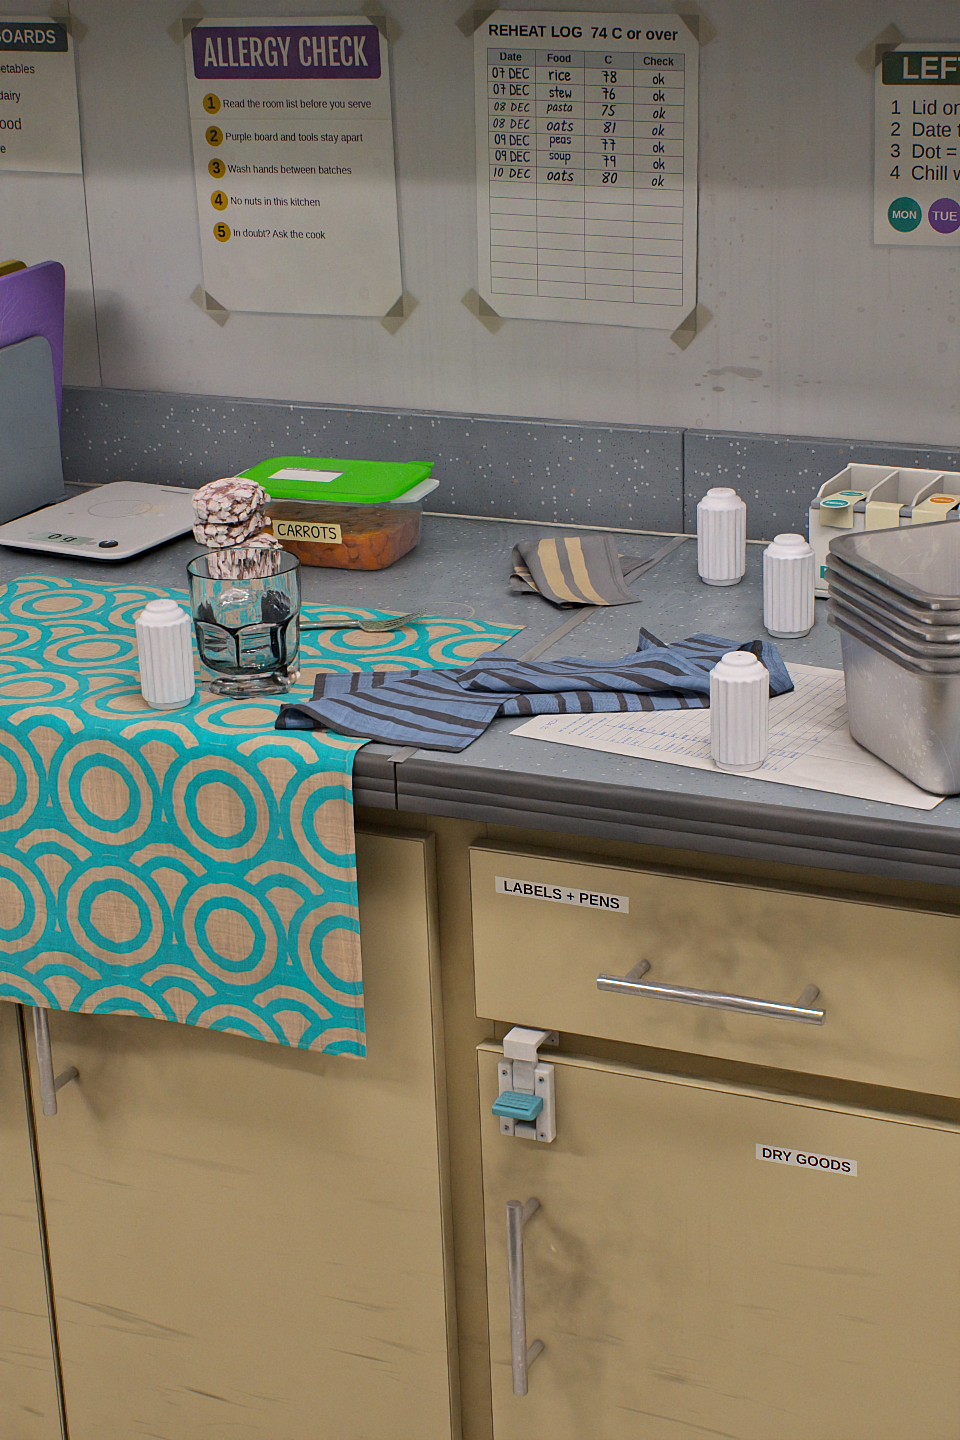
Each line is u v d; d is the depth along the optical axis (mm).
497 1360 2092
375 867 1983
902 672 1775
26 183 2630
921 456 2310
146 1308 2232
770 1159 1923
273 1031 2032
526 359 2466
